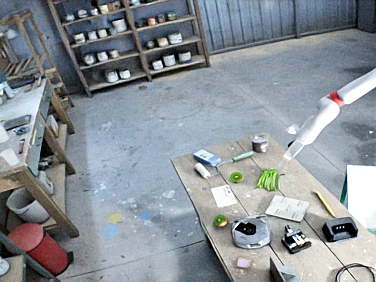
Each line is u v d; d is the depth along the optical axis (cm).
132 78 466.2
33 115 239.4
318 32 568.7
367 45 490.5
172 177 279.0
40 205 219.7
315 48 504.3
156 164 298.7
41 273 181.4
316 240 105.8
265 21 534.9
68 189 285.9
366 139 279.6
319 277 93.0
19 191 228.4
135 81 490.9
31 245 180.2
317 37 555.3
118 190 274.7
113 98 448.0
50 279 186.6
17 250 162.2
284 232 111.6
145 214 245.0
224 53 540.8
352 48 485.3
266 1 510.7
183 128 346.5
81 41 413.3
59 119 375.7
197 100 399.0
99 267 205.8
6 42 396.1
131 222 239.6
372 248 97.9
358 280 88.9
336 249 100.9
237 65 482.2
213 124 343.9
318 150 278.2
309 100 357.1
